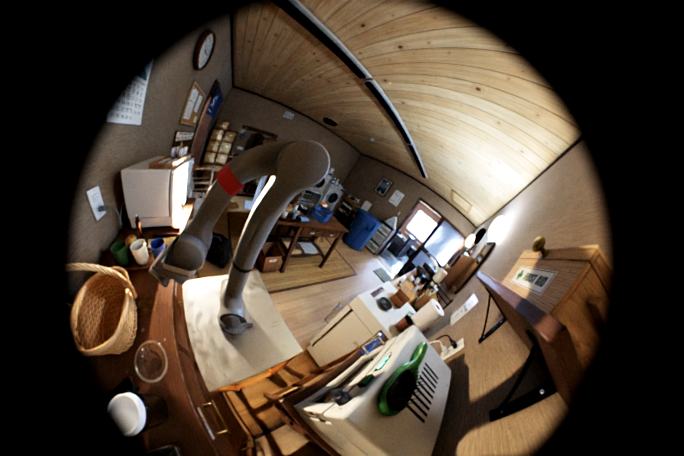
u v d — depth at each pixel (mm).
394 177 3572
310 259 2315
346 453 109
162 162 162
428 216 5967
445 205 2772
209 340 243
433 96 401
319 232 1681
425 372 210
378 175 3890
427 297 1131
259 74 530
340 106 1333
